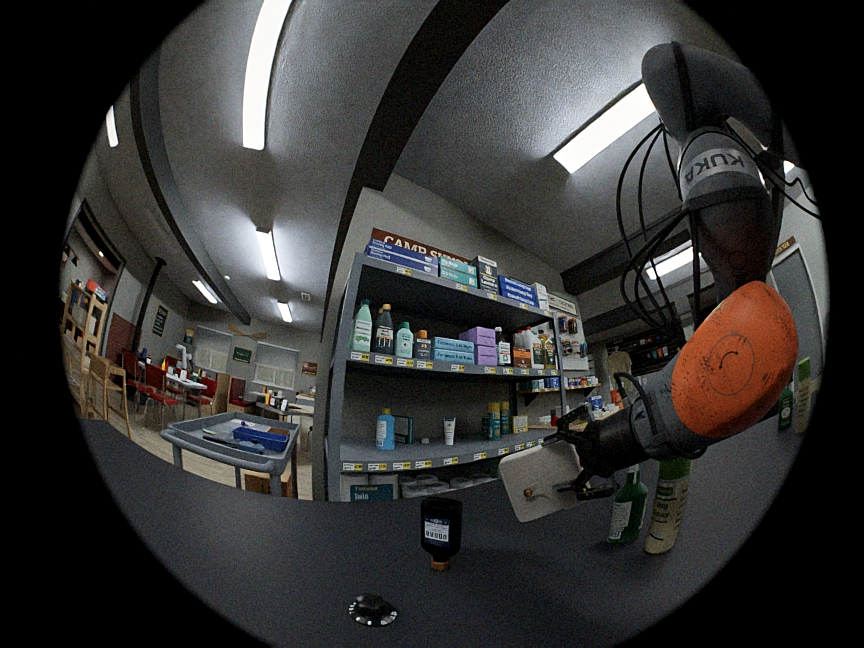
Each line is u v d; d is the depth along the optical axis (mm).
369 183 1451
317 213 2024
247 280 3227
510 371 986
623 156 1128
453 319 1415
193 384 1889
